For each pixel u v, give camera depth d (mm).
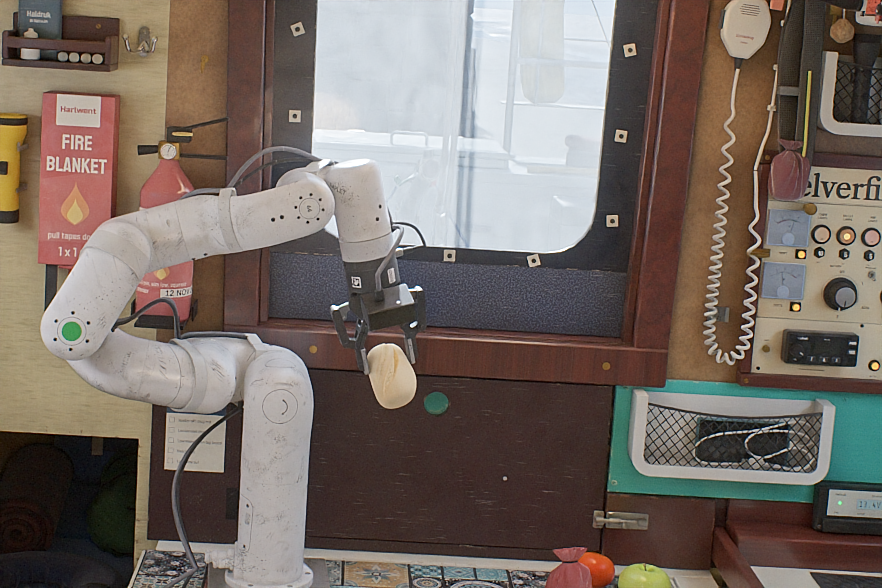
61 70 2209
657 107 2230
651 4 2243
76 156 2177
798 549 2249
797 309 2251
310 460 2280
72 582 2917
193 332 2119
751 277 2245
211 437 2272
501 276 2297
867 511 2283
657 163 2222
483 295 2301
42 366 2270
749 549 2248
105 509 3101
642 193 2247
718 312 2272
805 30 2170
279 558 2081
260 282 2257
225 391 2048
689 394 2282
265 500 2068
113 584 2872
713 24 2214
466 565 2282
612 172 2278
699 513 2302
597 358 2258
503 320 2307
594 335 2313
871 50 2179
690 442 2245
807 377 2265
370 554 2297
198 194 2237
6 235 2241
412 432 2277
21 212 2237
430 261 2294
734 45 2192
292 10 2236
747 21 2185
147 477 2297
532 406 2274
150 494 2285
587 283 2301
